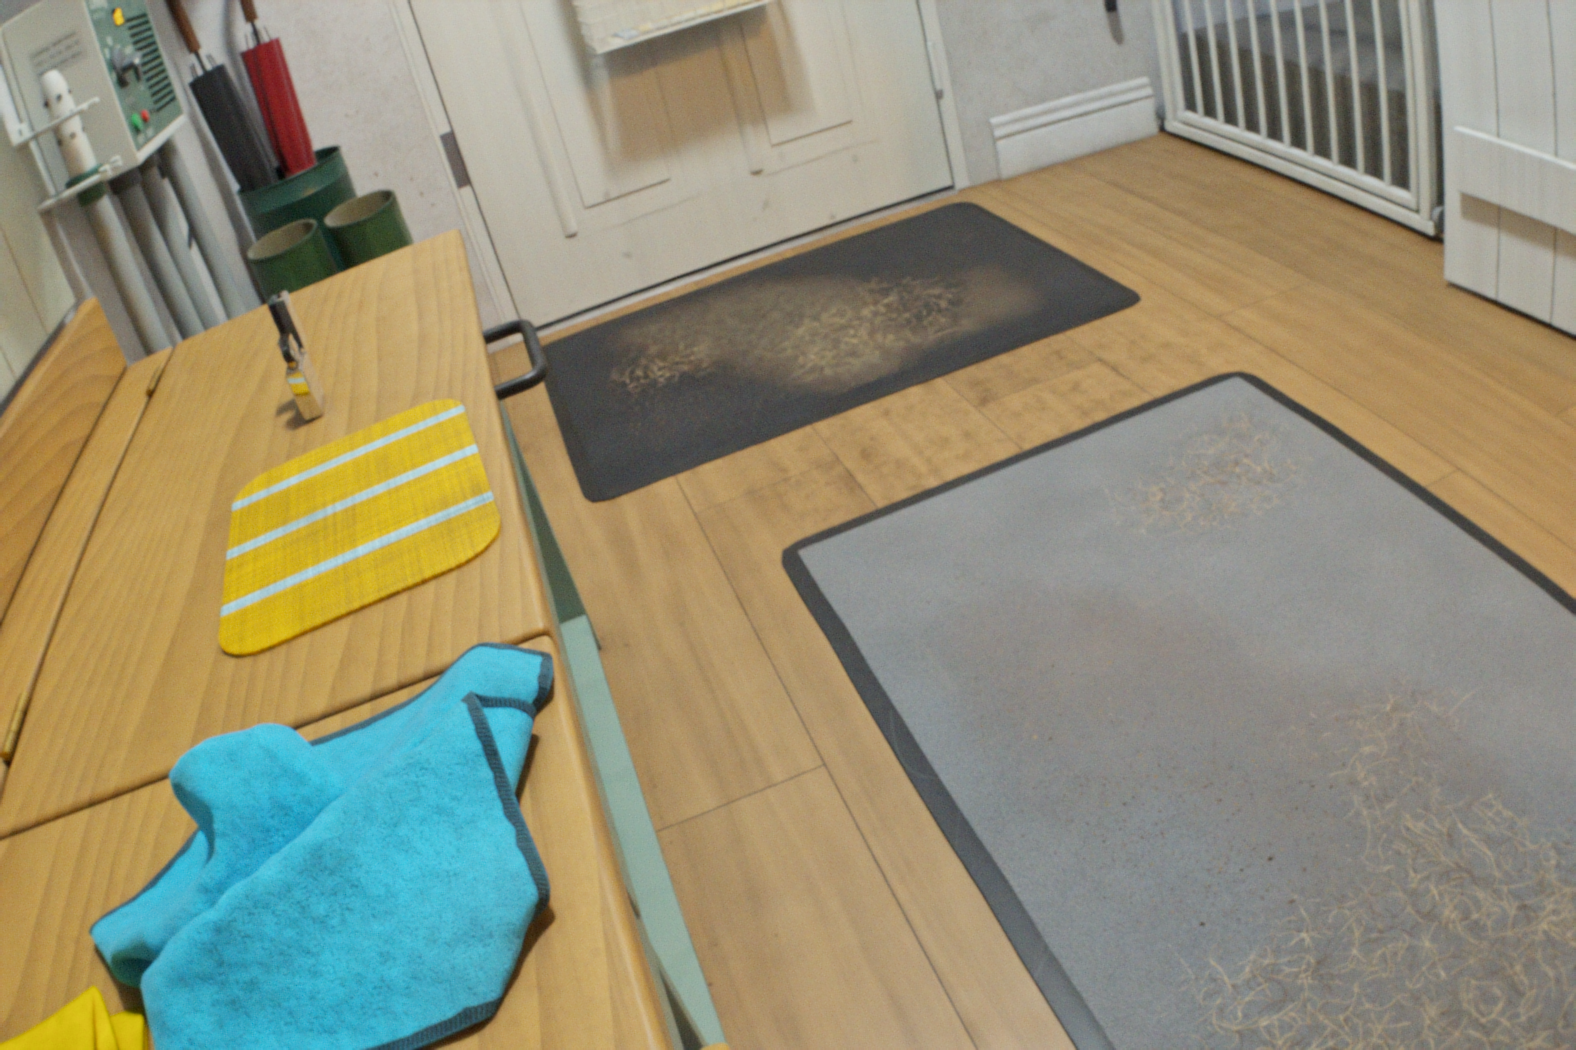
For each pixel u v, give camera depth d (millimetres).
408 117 1762
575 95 1833
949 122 2050
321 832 317
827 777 986
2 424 657
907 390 1519
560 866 339
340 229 1450
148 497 665
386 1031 291
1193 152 2042
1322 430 1213
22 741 467
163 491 666
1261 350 1392
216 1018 284
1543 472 1050
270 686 457
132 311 937
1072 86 2084
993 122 2065
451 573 496
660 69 1857
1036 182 2071
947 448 1377
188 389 821
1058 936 786
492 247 1917
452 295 820
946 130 2057
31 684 513
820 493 1363
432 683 420
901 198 2104
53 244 900
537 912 318
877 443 1426
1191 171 1960
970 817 904
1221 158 1987
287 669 464
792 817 957
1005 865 854
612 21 1790
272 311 692
